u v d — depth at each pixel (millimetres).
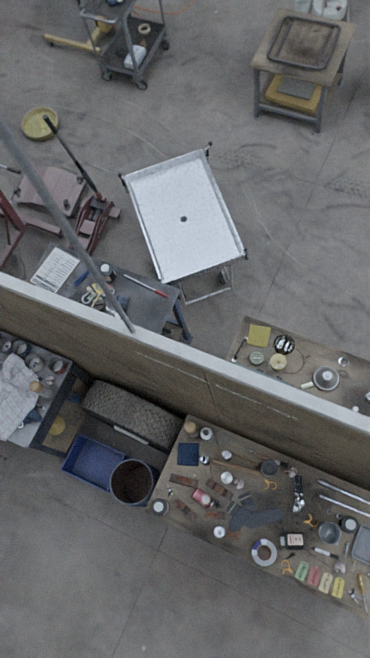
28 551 3838
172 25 5390
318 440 2396
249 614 3542
